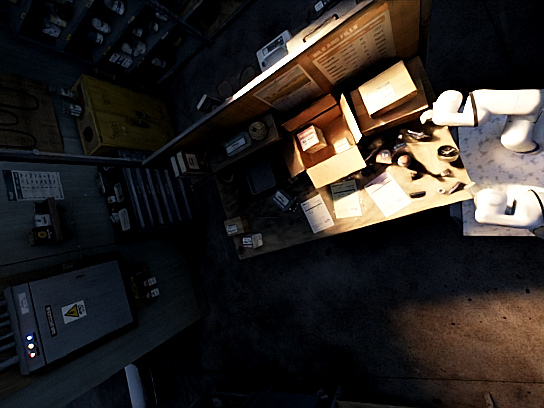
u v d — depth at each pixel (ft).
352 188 4.670
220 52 9.480
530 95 2.571
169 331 9.138
